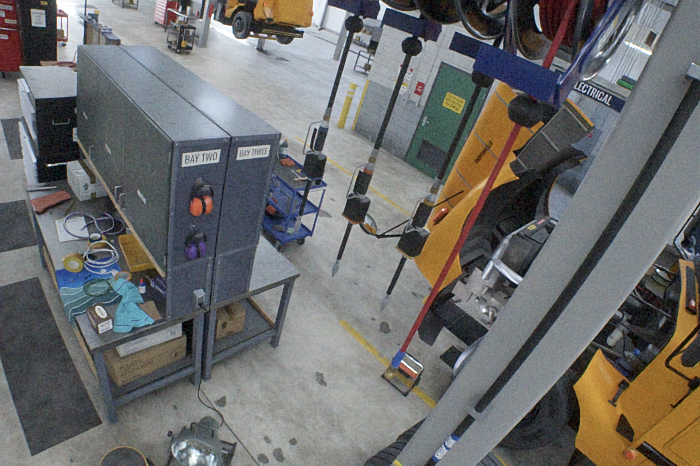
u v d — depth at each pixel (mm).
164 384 2625
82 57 2478
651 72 671
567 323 898
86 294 2199
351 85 8524
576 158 4001
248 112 2257
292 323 3778
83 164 2968
